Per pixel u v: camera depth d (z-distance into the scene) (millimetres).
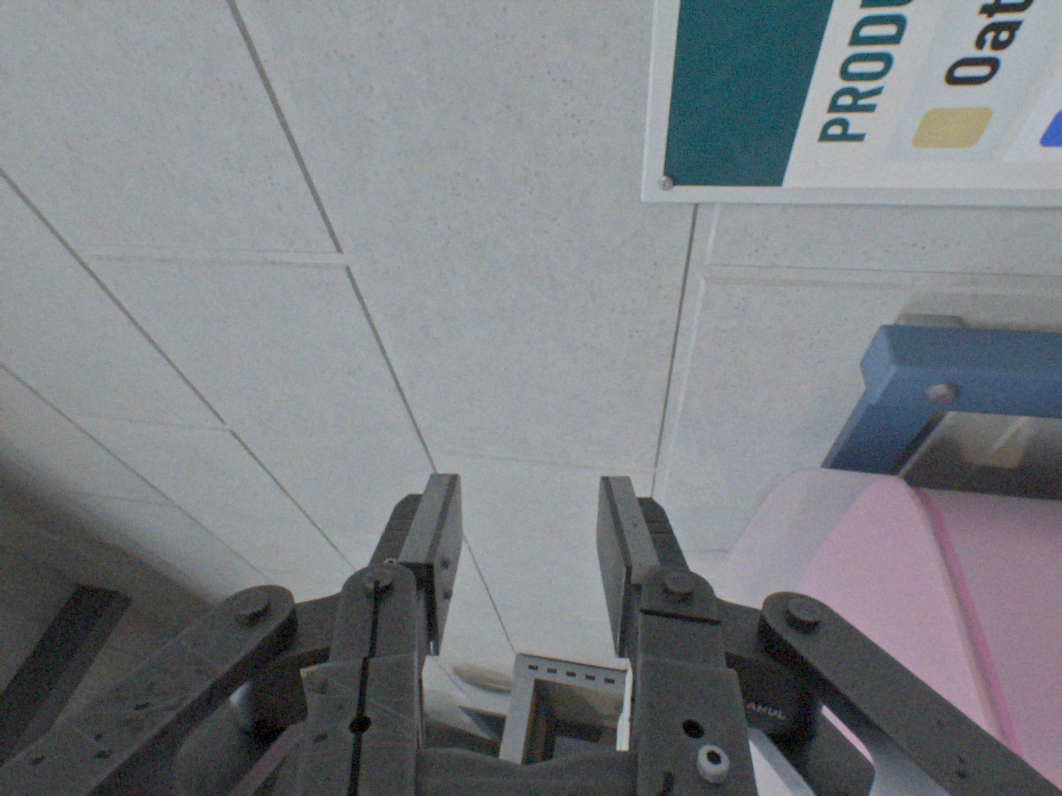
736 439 437
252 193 334
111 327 472
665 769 56
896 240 284
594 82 251
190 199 347
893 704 70
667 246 311
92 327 477
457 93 265
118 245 391
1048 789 60
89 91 300
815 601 88
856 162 249
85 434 656
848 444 374
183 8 258
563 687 1287
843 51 218
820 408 391
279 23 255
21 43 286
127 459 693
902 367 289
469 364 424
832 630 82
